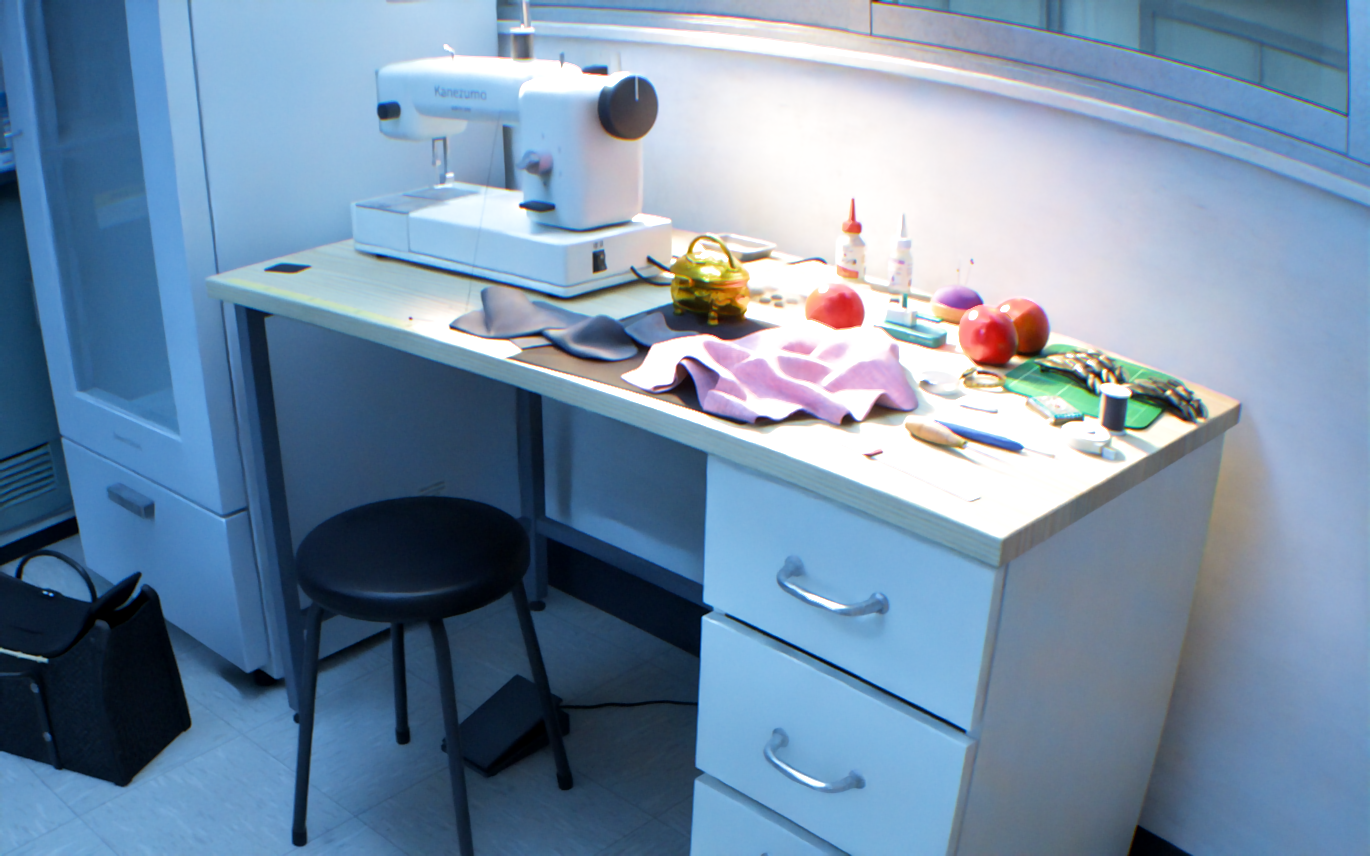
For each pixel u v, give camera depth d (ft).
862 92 5.066
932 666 3.853
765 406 4.094
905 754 4.097
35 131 6.568
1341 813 4.873
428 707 7.442
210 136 5.668
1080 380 4.294
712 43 5.460
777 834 4.743
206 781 7.020
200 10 5.255
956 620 3.703
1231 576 4.867
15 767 7.238
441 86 5.197
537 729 7.031
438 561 5.554
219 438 6.589
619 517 7.710
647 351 4.594
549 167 4.906
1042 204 4.711
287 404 6.752
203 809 6.832
